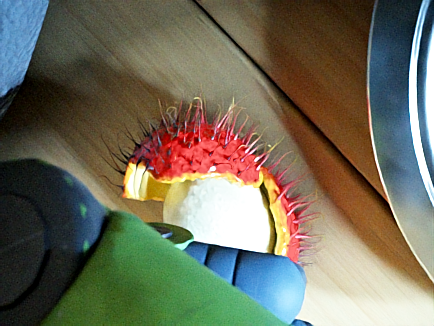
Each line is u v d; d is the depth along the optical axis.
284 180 0.221
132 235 0.083
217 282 0.081
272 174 0.211
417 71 0.173
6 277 0.081
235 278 0.144
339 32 0.197
